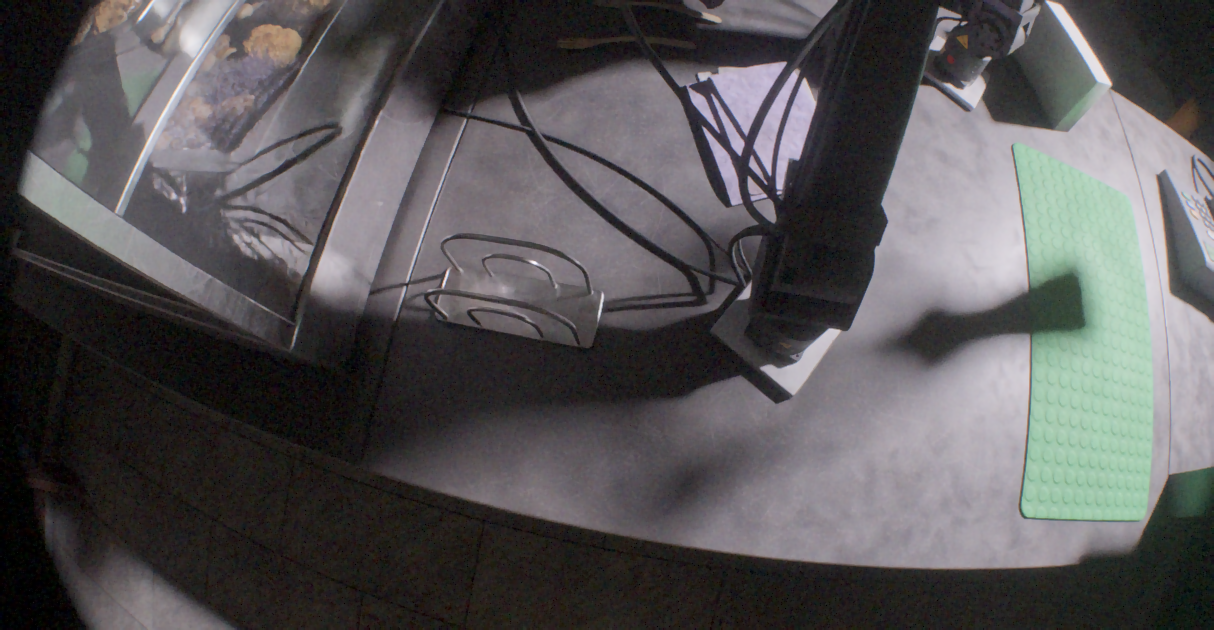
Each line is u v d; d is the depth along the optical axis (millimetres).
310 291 396
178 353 498
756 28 593
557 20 605
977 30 461
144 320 513
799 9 605
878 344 478
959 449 445
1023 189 521
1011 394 457
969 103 549
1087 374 454
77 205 158
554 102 565
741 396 470
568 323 425
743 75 543
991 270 495
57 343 1356
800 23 597
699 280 501
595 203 527
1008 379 461
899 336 479
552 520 445
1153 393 442
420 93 502
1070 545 404
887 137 287
